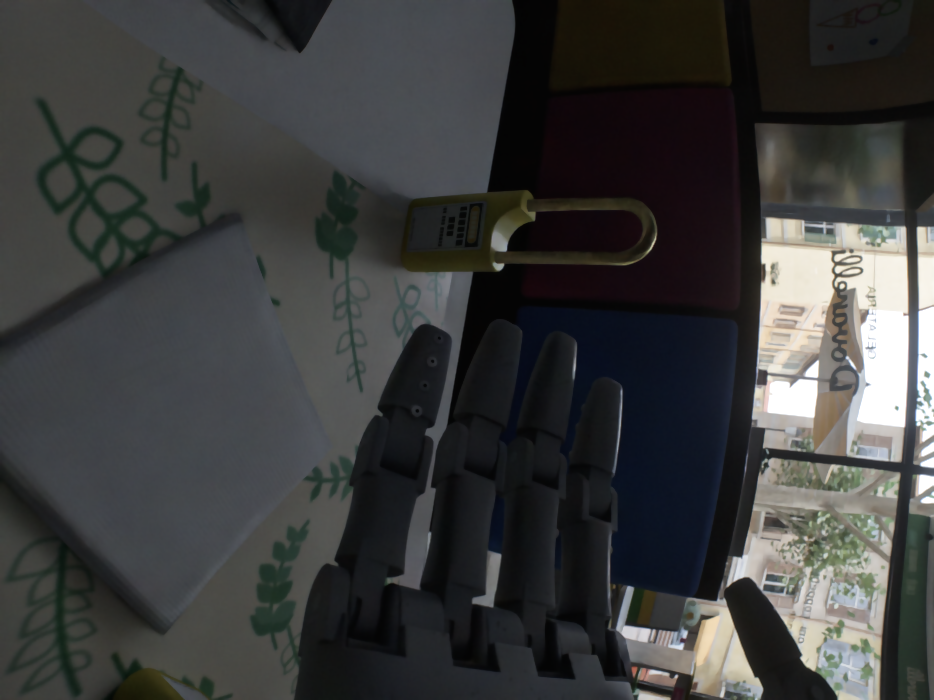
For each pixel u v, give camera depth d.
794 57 0.771
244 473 0.189
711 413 0.709
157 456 0.154
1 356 0.106
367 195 0.244
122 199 0.135
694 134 0.789
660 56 0.843
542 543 0.113
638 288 0.801
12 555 0.111
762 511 18.297
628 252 0.216
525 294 0.909
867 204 0.930
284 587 0.214
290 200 0.201
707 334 0.732
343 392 0.243
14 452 0.109
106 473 0.135
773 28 0.799
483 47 0.331
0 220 0.104
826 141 0.775
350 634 0.081
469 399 0.123
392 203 0.264
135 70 0.129
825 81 0.736
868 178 0.838
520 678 0.083
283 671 0.212
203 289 0.166
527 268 0.909
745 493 0.819
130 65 0.127
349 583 0.084
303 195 0.207
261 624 0.201
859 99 0.702
